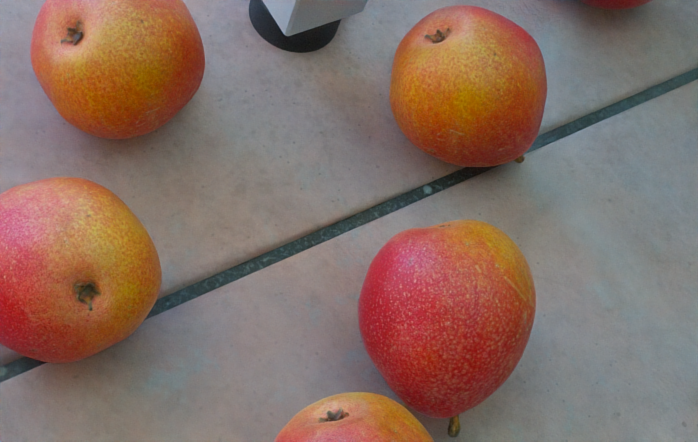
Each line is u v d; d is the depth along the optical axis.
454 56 0.546
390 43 0.635
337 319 0.552
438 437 0.537
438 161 0.607
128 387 0.514
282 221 0.569
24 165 0.551
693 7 0.701
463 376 0.497
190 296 0.546
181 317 0.534
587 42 0.668
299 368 0.536
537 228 0.602
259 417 0.521
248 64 0.607
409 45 0.564
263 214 0.569
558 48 0.661
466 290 0.489
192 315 0.536
